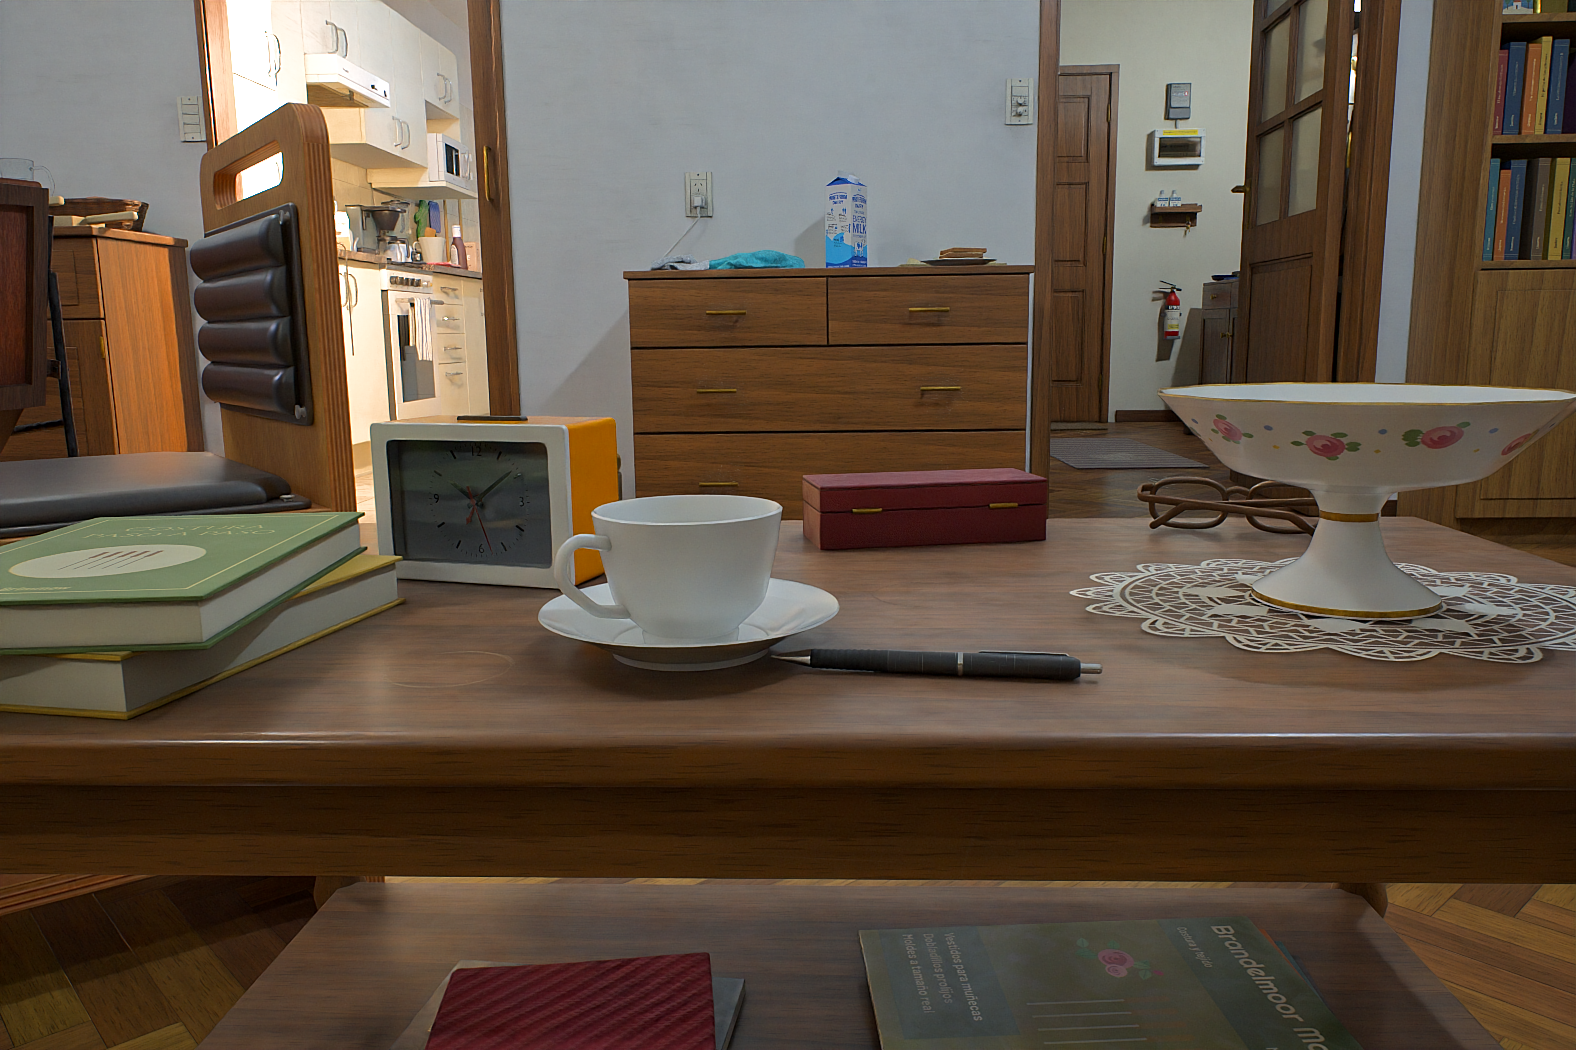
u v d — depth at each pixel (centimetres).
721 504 57.3
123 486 102.9
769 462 288.0
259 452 128.6
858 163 320.0
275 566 53.5
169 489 102.9
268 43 389.1
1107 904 87.7
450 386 570.8
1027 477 81.0
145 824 48.1
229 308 120.9
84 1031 96.2
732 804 46.9
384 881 116.6
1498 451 53.5
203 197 136.7
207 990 102.0
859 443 286.3
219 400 131.8
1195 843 46.4
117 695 45.5
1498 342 288.0
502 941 83.5
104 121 326.3
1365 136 316.4
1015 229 321.2
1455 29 295.0
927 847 46.9
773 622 56.0
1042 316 323.5
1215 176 678.7
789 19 314.5
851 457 287.0
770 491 289.2
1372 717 43.7
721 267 290.4
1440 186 302.8
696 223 324.4
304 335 108.2
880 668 50.0
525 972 76.8
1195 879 46.7
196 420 334.5
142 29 321.7
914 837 46.9
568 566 66.9
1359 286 320.6
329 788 47.5
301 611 56.3
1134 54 669.4
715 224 324.2
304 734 43.6
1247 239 404.9
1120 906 87.4
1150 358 697.4
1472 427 51.6
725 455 288.2
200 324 334.7
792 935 83.8
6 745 43.9
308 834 47.9
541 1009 72.4
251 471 113.5
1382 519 88.1
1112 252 686.9
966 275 286.9
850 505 78.4
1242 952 76.7
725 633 53.0
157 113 325.3
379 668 51.9
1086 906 87.5
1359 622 57.7
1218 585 66.4
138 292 307.0
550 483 66.4
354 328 457.3
